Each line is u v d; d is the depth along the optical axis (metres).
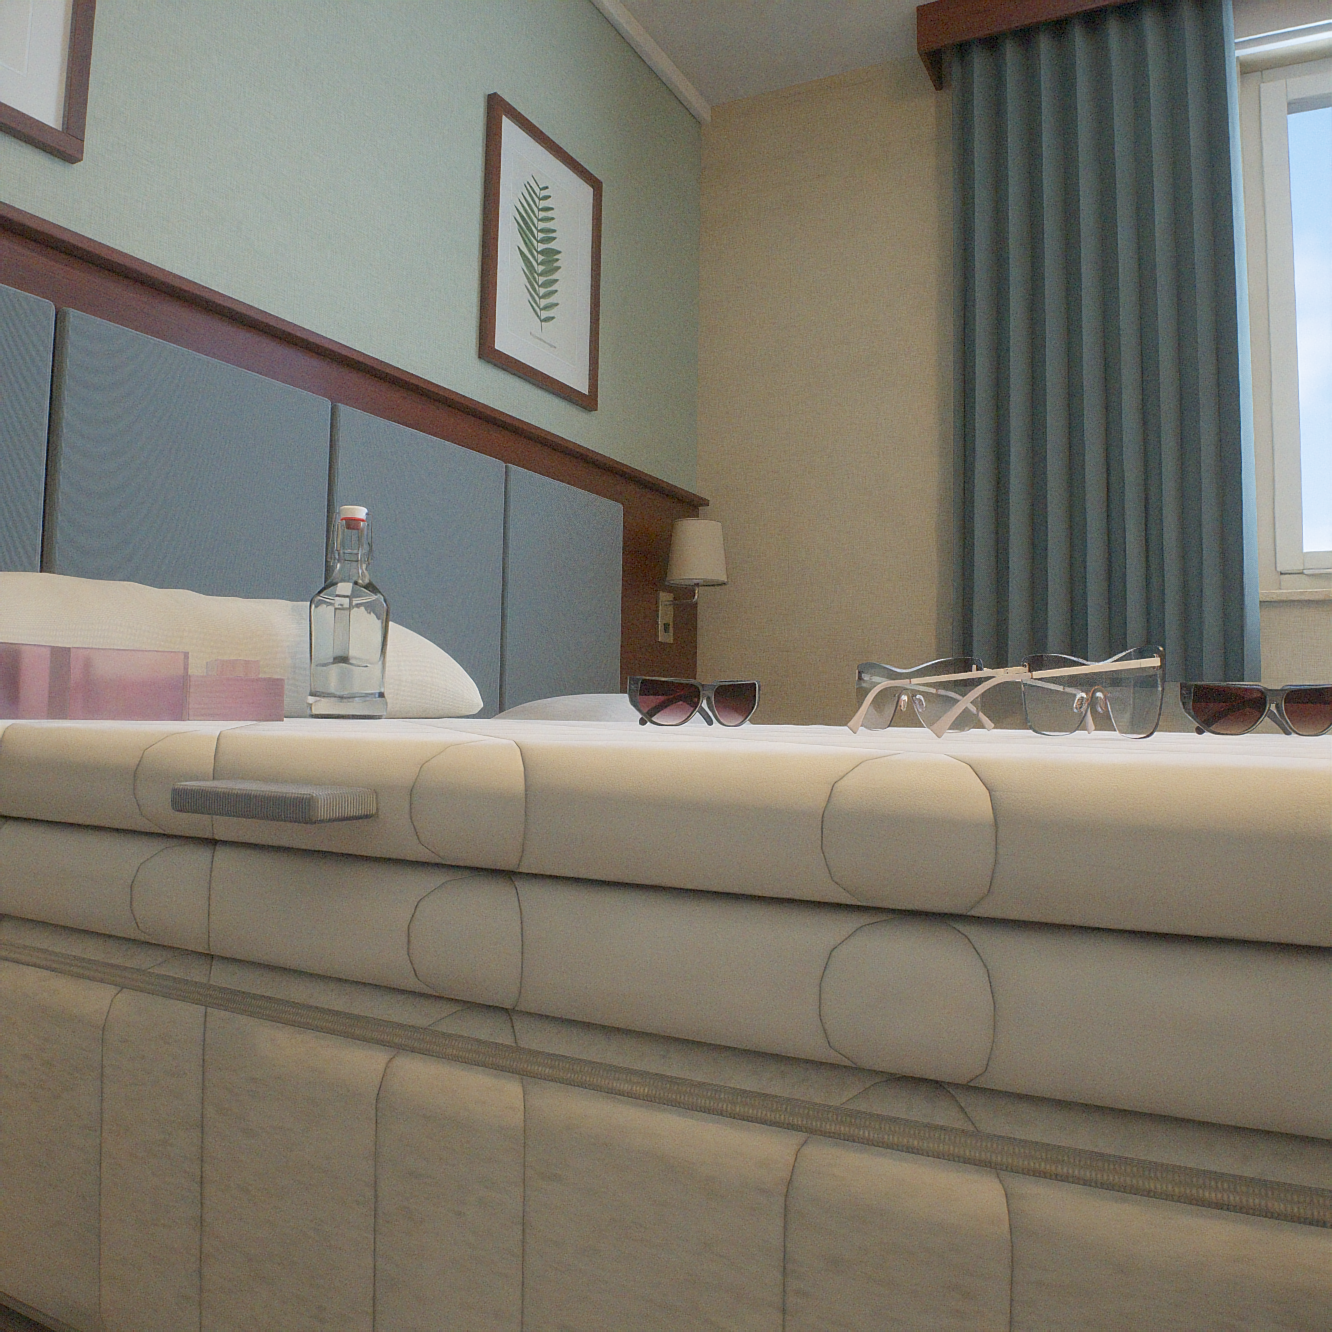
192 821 0.474
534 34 2.504
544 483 2.443
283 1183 0.424
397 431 2.007
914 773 0.331
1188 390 2.521
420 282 2.141
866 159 3.062
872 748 0.392
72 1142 0.487
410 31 2.113
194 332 1.632
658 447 3.045
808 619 3.071
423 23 2.148
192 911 0.467
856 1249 0.316
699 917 0.363
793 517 3.109
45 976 0.509
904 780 0.330
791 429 3.126
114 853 0.502
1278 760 0.320
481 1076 0.387
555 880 0.405
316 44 1.888
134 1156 0.466
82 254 1.448
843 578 3.030
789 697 3.085
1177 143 2.565
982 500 2.720
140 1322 0.460
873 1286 0.313
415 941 0.408
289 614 1.158
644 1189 0.350
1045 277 2.653
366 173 2.003
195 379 1.605
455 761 0.410
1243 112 2.710
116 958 0.501
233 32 1.723
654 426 3.024
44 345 1.391
